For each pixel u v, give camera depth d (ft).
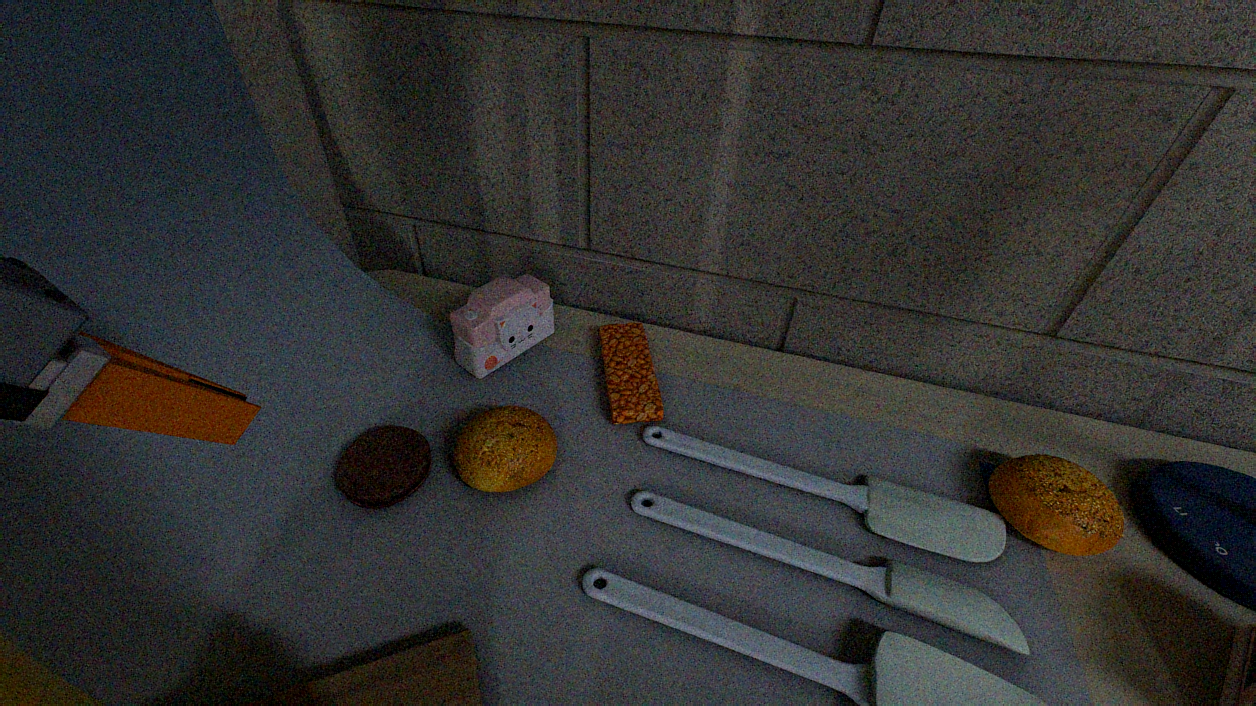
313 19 1.603
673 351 1.716
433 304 1.886
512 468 1.252
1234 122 1.111
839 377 1.637
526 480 1.272
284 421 1.396
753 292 1.690
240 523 1.208
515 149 1.651
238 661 1.010
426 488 1.303
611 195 1.643
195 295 1.392
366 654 1.020
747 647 1.013
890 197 1.395
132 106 1.239
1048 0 1.085
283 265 1.594
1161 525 1.230
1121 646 1.065
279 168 1.608
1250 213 1.191
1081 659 1.045
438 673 0.958
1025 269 1.398
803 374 1.645
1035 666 1.029
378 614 1.076
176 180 1.354
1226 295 1.297
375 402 1.505
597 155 1.580
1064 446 1.446
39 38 1.076
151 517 1.163
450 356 1.673
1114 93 1.139
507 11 1.416
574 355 1.687
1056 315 1.454
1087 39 1.102
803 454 1.403
